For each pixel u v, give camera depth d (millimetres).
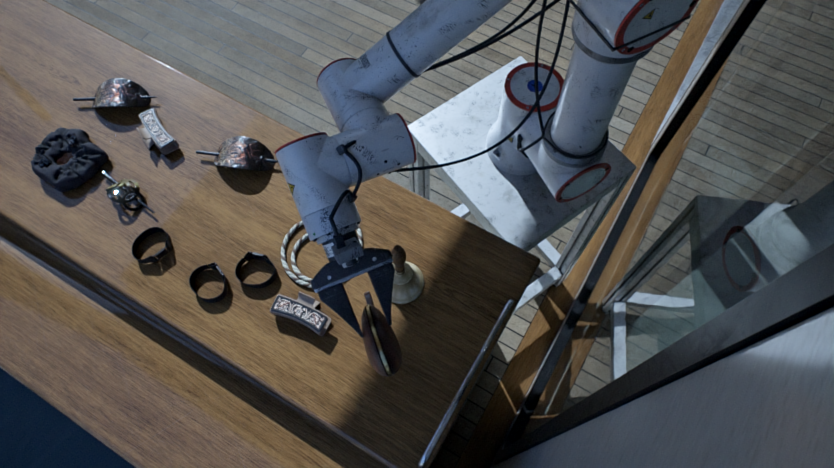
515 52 2390
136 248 1110
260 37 2447
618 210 2082
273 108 2294
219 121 1232
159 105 1252
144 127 1194
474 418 1795
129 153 1203
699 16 2454
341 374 1007
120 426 1035
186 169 1184
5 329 1113
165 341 1098
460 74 2348
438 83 2331
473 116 1345
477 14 811
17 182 1178
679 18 730
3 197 1164
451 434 1776
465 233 1114
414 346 1025
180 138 1216
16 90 1275
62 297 1138
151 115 1205
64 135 1186
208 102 1253
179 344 1095
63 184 1142
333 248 778
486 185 1269
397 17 2480
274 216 1136
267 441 1020
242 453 1013
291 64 2384
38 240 1190
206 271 1091
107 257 1106
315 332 1020
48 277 1156
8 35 1342
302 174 803
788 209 2073
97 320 1117
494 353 1877
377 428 969
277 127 1223
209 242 1116
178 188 1166
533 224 1228
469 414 1800
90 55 1313
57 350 1094
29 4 1381
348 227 812
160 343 1096
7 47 1327
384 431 967
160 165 1189
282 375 1008
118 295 1137
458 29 821
